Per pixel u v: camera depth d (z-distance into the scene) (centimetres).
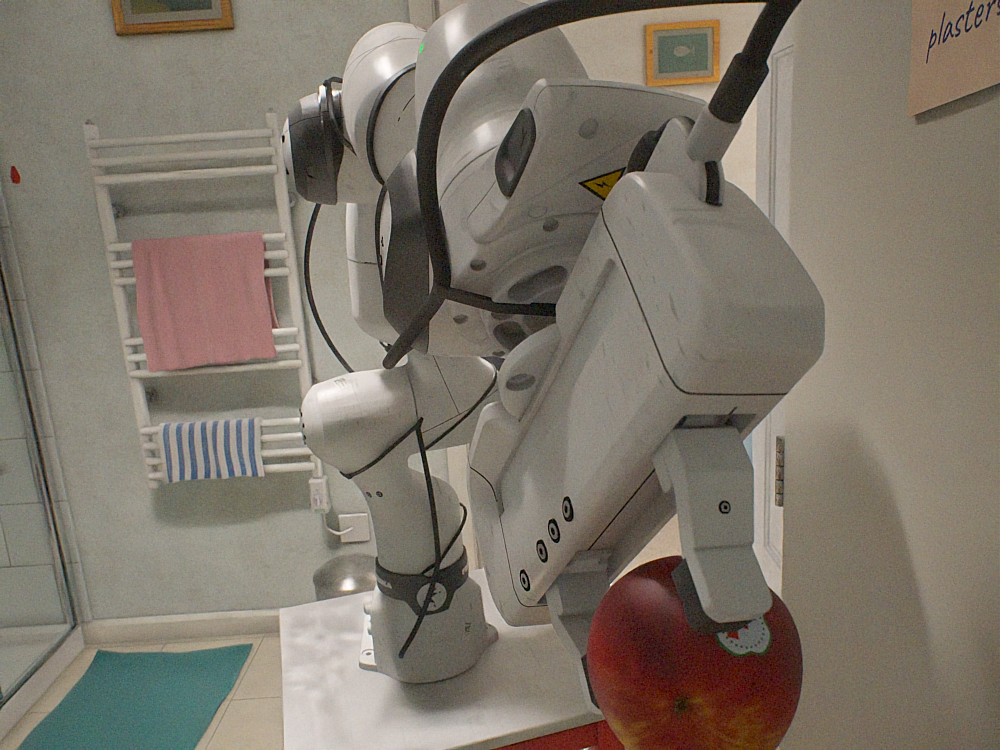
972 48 28.7
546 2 19.8
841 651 44.5
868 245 38.0
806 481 48.1
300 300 211.5
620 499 25.6
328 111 69.6
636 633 21.6
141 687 217.5
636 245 21.3
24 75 204.8
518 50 33.7
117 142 199.7
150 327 210.4
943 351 32.1
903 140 34.2
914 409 34.7
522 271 28.6
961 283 30.5
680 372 19.2
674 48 320.2
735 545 20.5
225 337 210.5
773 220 202.4
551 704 91.4
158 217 213.4
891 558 37.7
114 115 207.2
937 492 33.2
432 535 94.5
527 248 28.7
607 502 23.8
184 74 205.0
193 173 201.6
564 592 28.4
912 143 33.5
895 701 38.3
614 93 24.9
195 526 234.5
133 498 232.3
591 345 24.7
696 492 20.2
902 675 37.4
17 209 212.7
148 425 219.5
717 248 19.3
